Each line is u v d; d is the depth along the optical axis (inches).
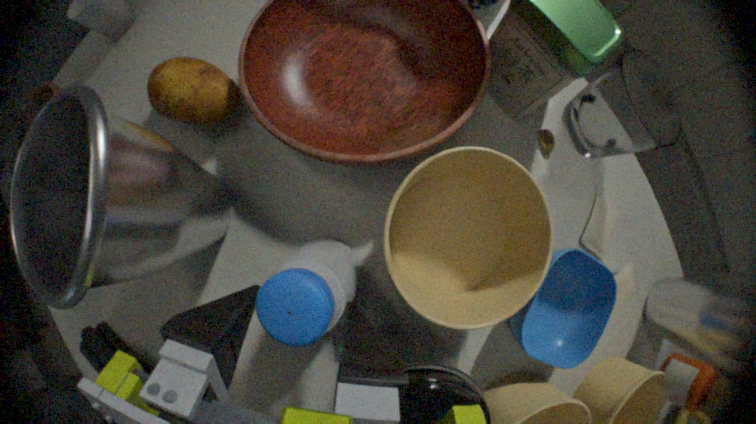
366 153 7.80
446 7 7.81
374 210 9.12
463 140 9.25
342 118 8.83
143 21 9.44
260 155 9.17
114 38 9.14
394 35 9.01
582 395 8.30
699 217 39.40
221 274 8.98
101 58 9.35
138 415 2.25
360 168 9.18
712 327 4.75
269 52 8.09
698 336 5.31
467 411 3.26
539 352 7.96
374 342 4.44
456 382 4.71
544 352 8.12
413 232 8.77
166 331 3.31
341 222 9.10
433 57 8.81
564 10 4.83
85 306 8.79
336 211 9.11
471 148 6.36
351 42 8.98
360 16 8.88
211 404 2.90
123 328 8.80
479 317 6.63
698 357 5.28
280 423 2.60
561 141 9.30
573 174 9.26
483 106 9.32
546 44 5.44
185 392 2.79
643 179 9.31
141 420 2.22
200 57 9.33
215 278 8.97
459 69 8.27
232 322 4.16
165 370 2.97
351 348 4.16
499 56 7.38
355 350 4.12
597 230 8.91
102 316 8.79
